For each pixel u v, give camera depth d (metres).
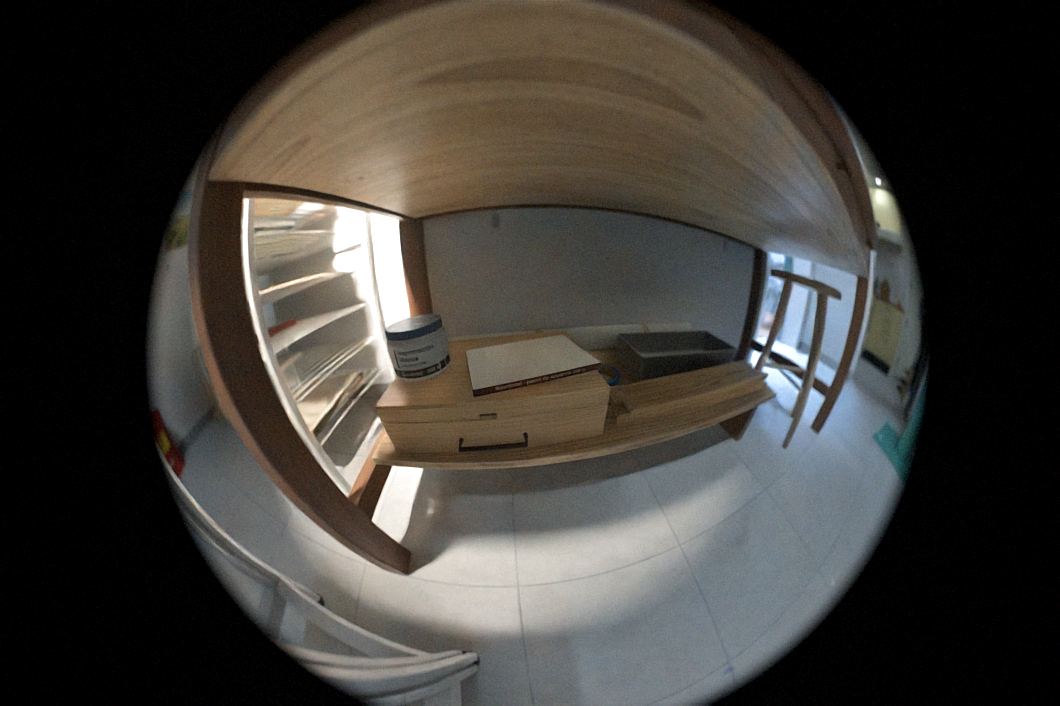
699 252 0.695
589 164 0.249
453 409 0.296
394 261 0.608
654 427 0.362
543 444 0.347
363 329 0.682
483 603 0.219
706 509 0.341
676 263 0.710
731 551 0.220
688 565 0.236
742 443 0.484
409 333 0.316
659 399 0.378
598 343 0.652
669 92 0.066
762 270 0.652
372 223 0.539
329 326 0.651
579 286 0.718
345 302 0.629
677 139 0.133
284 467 0.109
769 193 0.152
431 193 0.324
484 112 0.118
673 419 0.373
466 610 0.200
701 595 0.163
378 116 0.078
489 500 0.442
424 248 0.576
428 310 0.624
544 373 0.339
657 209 0.469
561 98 0.102
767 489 0.309
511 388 0.323
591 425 0.345
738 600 0.109
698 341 0.642
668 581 0.220
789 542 0.145
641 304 0.765
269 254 0.276
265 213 0.204
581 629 0.168
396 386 0.332
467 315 0.717
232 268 0.055
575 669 0.089
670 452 0.528
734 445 0.488
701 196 0.287
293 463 0.124
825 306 0.259
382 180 0.206
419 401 0.296
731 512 0.306
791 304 1.041
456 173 0.256
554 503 0.434
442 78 0.062
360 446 0.551
